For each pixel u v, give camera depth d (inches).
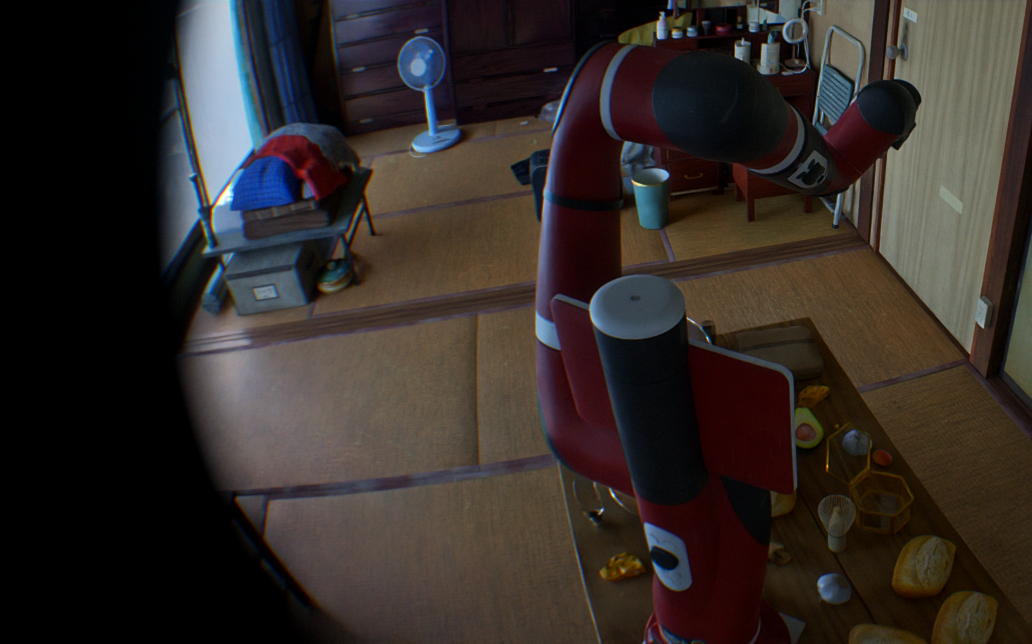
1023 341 92.24
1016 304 92.48
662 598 26.63
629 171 139.55
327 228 81.47
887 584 37.72
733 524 26.66
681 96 25.11
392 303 88.02
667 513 23.55
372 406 68.84
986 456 84.13
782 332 56.18
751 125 26.22
